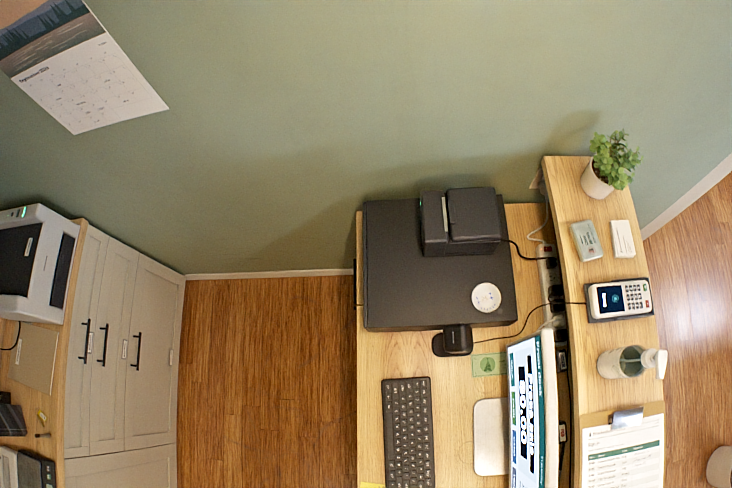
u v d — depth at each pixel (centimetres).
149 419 156.0
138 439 144.3
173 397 177.1
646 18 48.2
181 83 68.7
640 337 73.2
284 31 58.7
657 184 103.5
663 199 113.1
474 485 92.9
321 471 167.9
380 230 108.6
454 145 91.8
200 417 183.5
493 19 55.1
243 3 52.3
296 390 182.2
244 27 57.2
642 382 70.0
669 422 147.1
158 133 83.8
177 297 191.2
